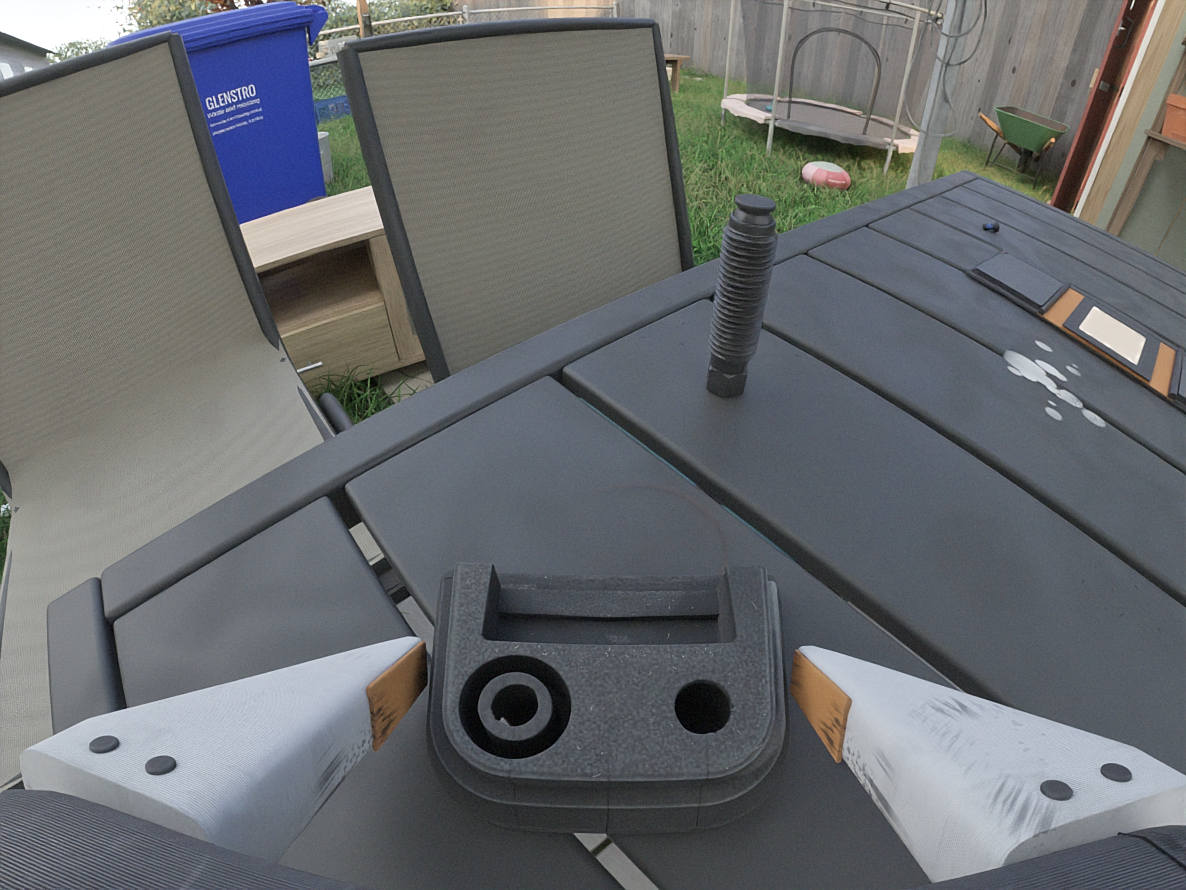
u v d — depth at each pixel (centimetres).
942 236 38.4
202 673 12.9
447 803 11.1
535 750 10.7
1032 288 30.9
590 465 19.4
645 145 67.6
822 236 35.4
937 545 16.6
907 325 27.1
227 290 59.2
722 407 21.7
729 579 12.8
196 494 47.9
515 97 52.8
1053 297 30.2
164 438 54.9
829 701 9.8
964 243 37.8
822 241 34.9
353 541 16.9
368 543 42.3
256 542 16.6
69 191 41.5
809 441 20.3
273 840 5.6
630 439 20.4
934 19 66.3
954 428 21.0
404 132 46.3
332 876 9.5
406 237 50.2
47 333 44.9
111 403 53.0
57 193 40.6
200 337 58.9
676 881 9.9
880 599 15.3
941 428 21.3
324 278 131.2
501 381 22.7
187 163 49.7
